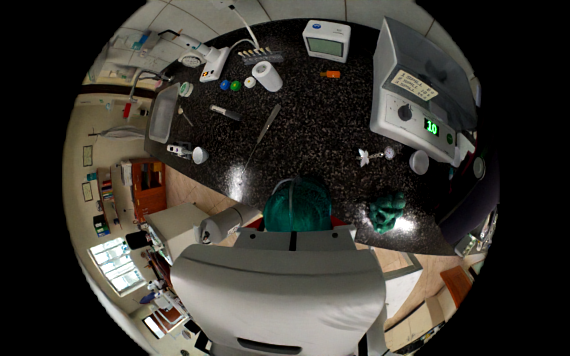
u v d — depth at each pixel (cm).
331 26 14.6
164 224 104.0
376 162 24.0
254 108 31.3
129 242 114.8
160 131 65.2
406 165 21.5
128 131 109.5
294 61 26.3
